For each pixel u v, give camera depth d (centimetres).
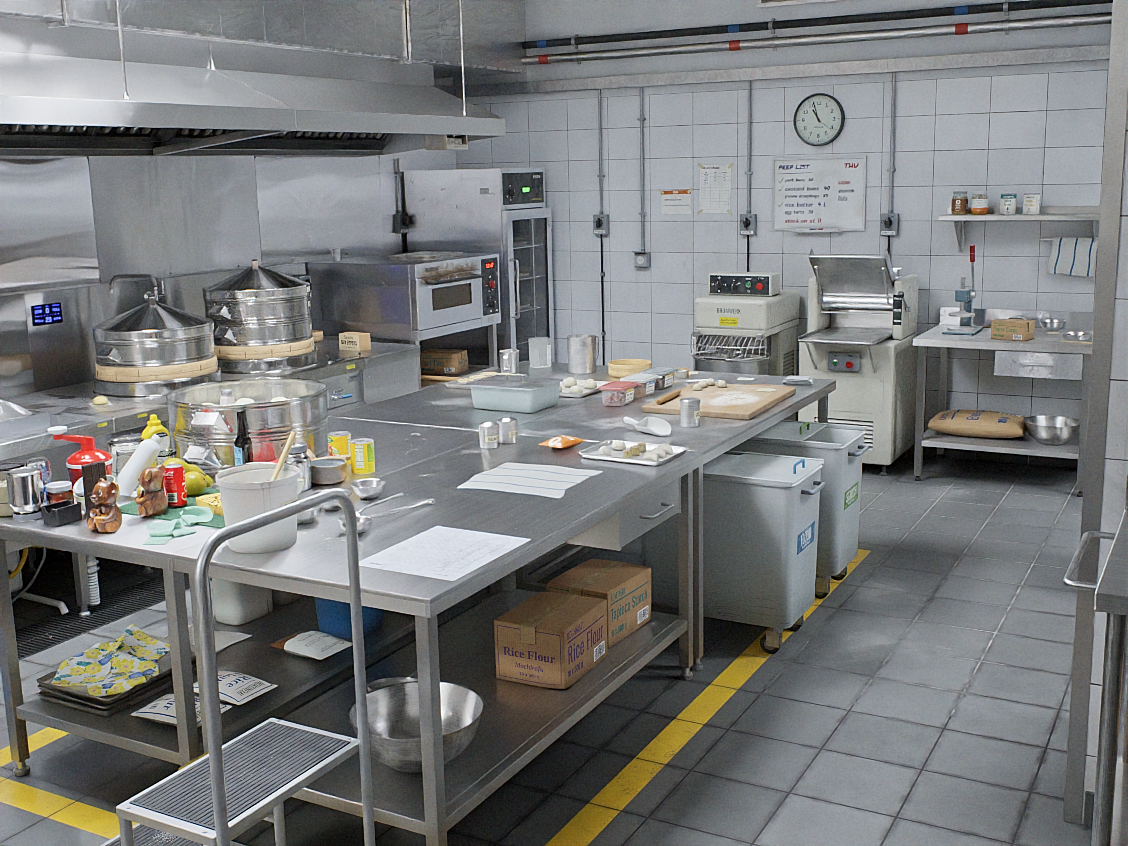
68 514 344.1
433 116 668.4
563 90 810.8
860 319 726.3
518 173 793.8
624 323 826.0
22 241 564.1
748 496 435.2
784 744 376.8
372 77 699.2
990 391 719.4
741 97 759.0
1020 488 663.9
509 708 355.1
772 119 752.2
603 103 804.2
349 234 769.3
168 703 350.4
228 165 674.1
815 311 711.0
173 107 507.6
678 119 781.4
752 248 773.3
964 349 722.1
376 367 658.8
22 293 554.6
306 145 711.6
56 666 450.8
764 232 767.7
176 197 643.1
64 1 502.2
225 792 236.0
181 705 327.1
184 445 397.7
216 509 348.5
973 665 432.5
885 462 690.7
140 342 539.8
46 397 547.8
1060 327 682.3
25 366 556.9
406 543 318.7
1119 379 303.2
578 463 401.3
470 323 750.3
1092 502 311.3
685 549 416.5
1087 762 323.9
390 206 803.9
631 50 780.9
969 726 385.9
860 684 418.9
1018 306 703.3
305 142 708.6
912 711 397.4
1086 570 315.0
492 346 781.8
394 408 503.0
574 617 373.0
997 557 549.5
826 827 329.1
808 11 729.9
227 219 676.4
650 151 794.5
